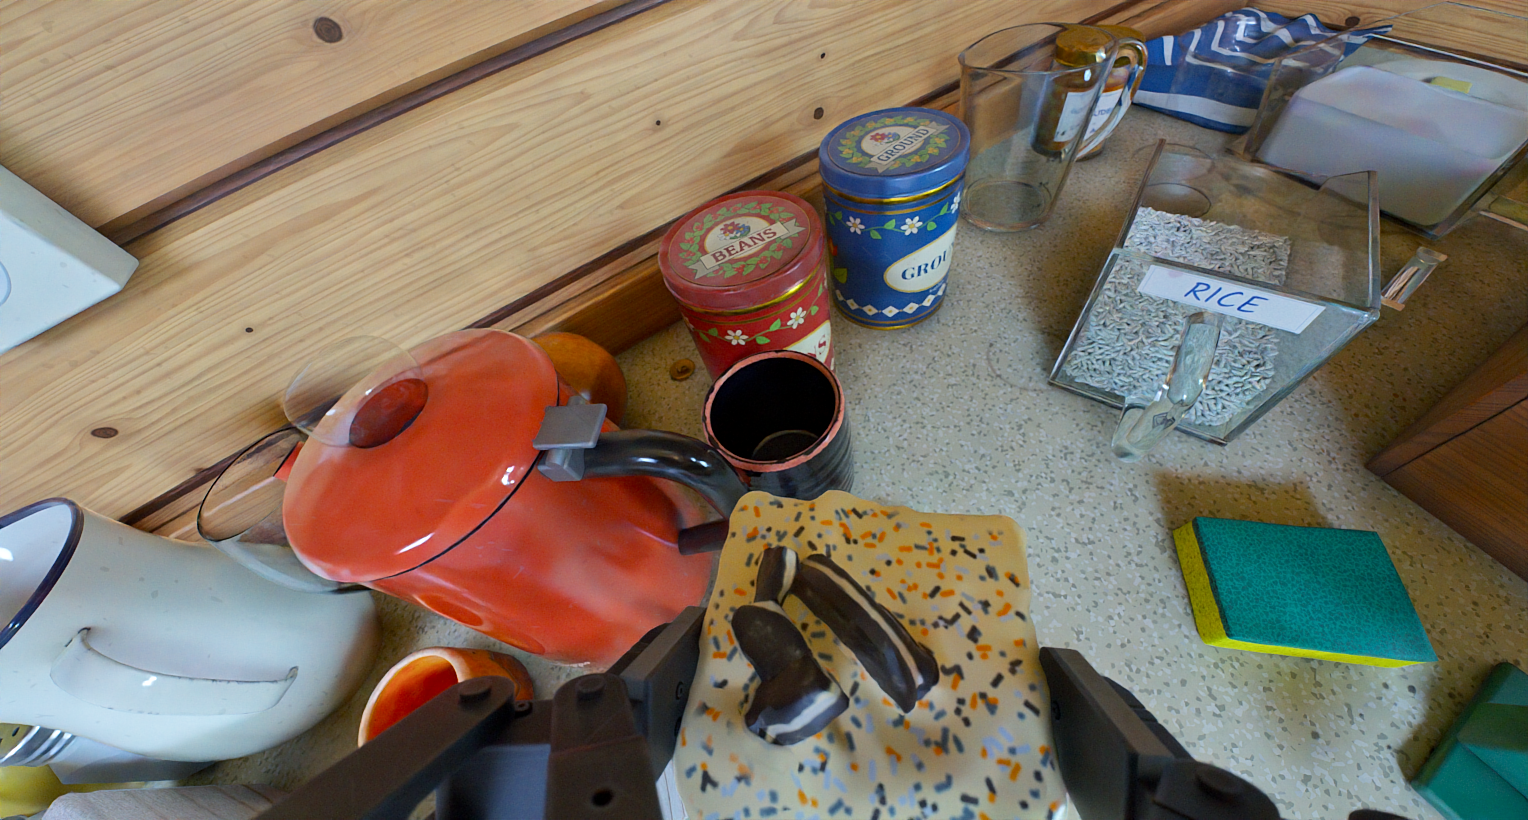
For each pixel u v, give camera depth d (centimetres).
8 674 14.8
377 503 12.9
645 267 36.6
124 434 26.2
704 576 25.9
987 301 35.7
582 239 33.8
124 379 24.6
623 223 34.7
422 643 28.2
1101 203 39.9
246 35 19.4
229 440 29.7
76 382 23.5
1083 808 7.7
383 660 28.0
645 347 40.0
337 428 14.7
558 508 15.7
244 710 18.7
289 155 23.8
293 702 22.6
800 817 8.1
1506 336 26.1
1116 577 23.2
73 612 16.2
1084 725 7.9
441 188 27.2
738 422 28.0
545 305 35.9
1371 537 19.9
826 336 29.3
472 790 6.9
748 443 29.9
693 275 24.2
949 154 26.4
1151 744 6.7
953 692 9.2
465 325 33.4
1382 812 5.1
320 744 25.6
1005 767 8.4
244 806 21.2
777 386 27.3
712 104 32.3
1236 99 41.1
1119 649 21.4
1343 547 19.9
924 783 8.2
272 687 19.8
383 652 28.3
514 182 29.1
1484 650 18.4
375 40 21.7
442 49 23.2
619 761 5.5
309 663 23.1
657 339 40.3
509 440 13.9
